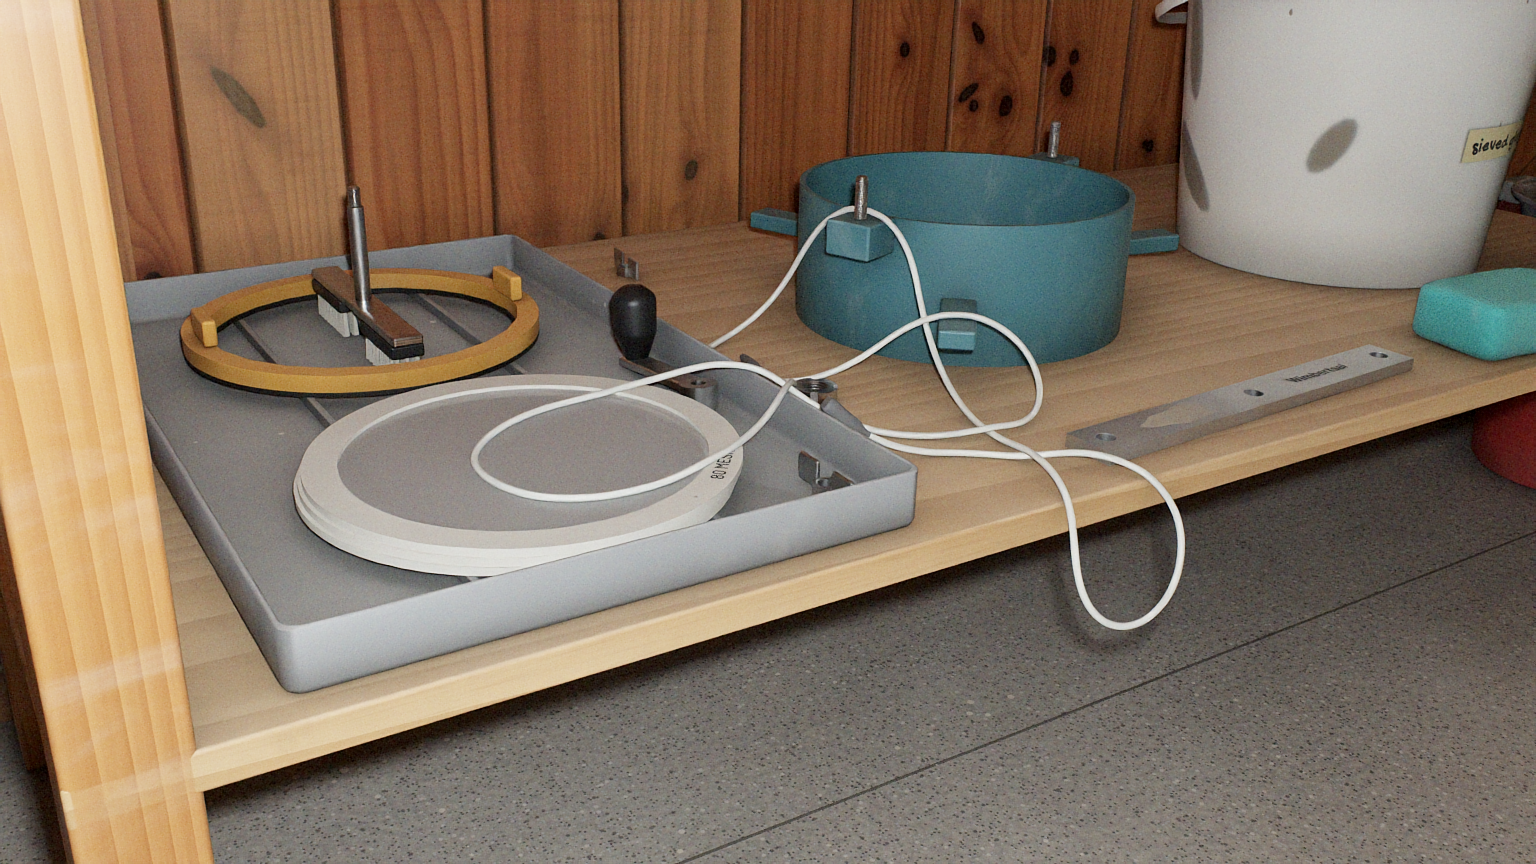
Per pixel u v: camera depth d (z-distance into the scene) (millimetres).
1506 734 1060
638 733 1037
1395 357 903
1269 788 992
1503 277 965
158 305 932
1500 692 1113
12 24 399
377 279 973
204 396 811
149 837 506
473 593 561
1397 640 1183
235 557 576
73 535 456
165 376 839
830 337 934
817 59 1233
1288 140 1047
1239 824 955
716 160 1213
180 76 965
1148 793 984
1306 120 1034
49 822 930
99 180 425
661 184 1192
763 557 637
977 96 1342
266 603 542
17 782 968
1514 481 1483
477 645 574
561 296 990
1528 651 1171
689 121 1186
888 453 690
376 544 616
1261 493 1447
